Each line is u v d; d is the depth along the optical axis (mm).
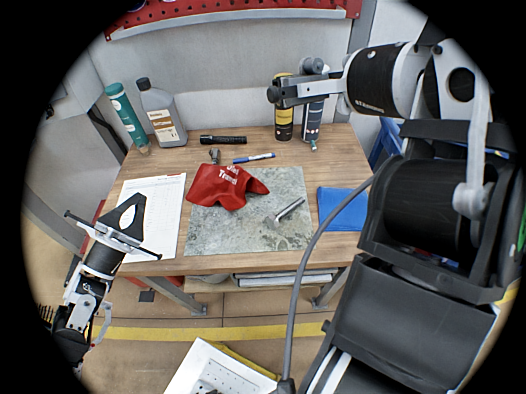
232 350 1165
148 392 1034
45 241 1537
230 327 1231
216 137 765
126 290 1343
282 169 708
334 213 194
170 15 508
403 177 122
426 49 131
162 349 1160
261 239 570
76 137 808
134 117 685
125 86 673
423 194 108
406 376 111
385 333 104
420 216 109
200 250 555
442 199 99
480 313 82
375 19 551
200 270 536
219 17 468
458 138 101
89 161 922
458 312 88
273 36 594
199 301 1312
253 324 1240
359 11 525
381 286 108
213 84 704
